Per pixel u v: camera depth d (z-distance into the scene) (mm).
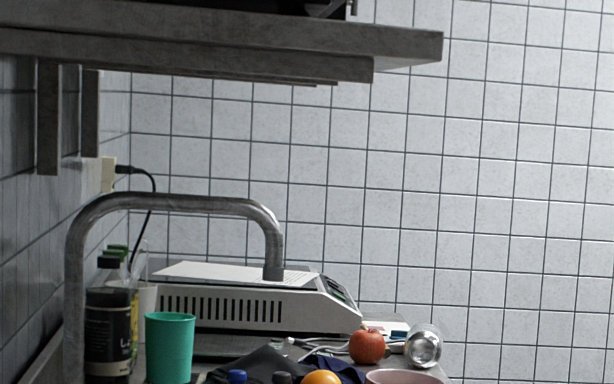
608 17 3403
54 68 1699
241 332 2458
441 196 3419
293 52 1291
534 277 3512
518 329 3534
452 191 3422
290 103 3297
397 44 1254
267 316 2412
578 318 3560
